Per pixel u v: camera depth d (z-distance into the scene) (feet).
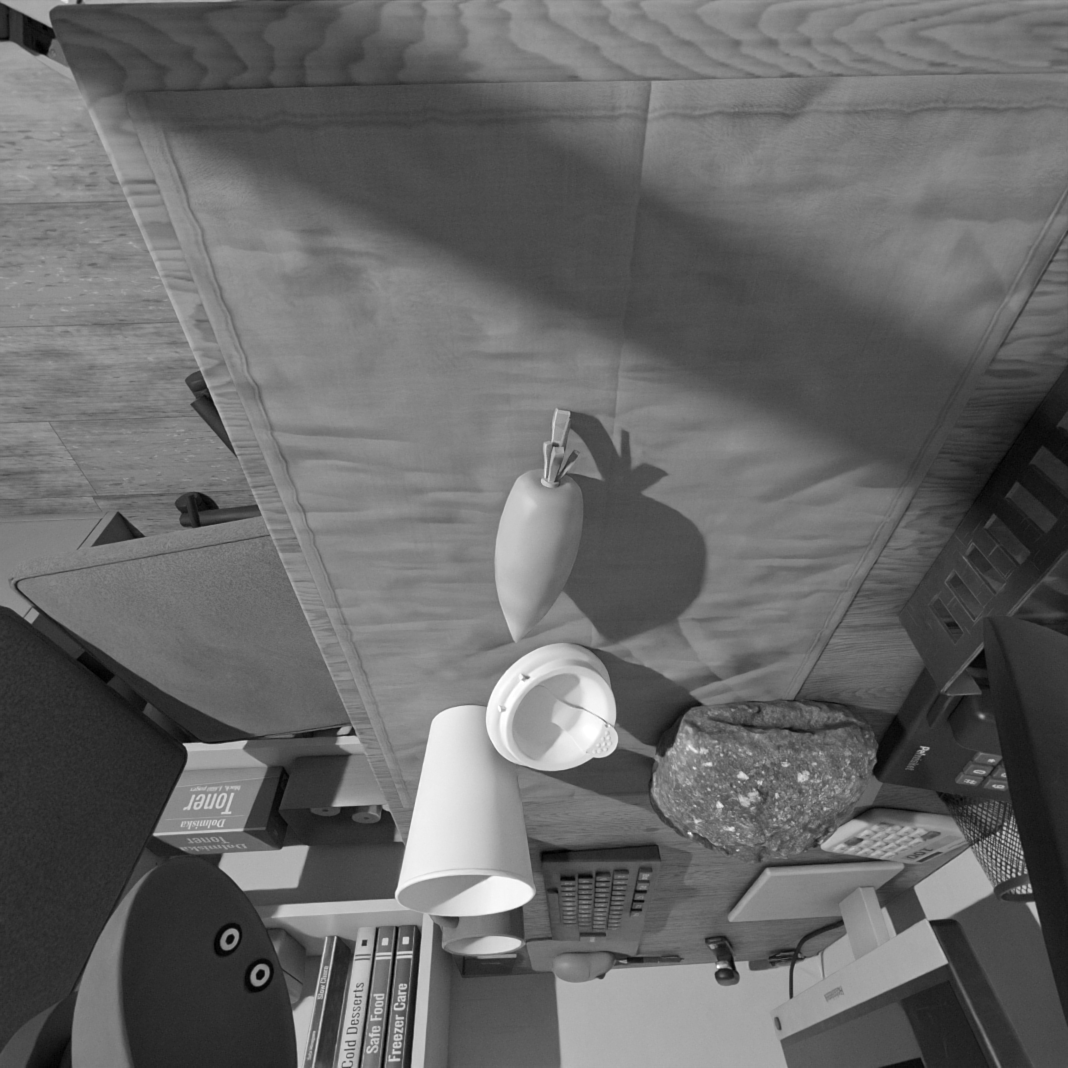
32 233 2.819
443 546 1.049
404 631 1.211
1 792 2.258
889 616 1.260
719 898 2.680
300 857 4.130
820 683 1.434
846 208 0.694
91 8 0.551
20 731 2.342
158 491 3.916
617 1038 3.455
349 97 0.600
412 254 0.708
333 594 1.123
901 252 0.732
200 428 3.600
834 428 0.912
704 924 2.992
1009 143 0.656
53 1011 0.241
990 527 1.068
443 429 0.882
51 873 2.413
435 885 1.301
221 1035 0.281
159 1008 0.269
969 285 0.765
